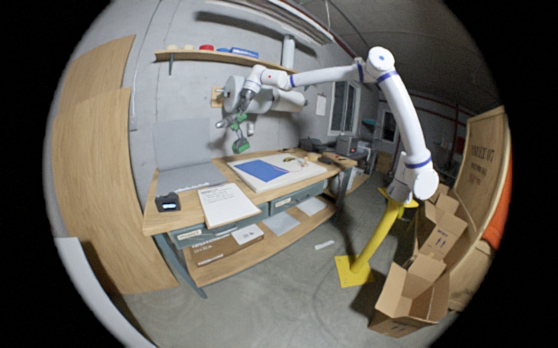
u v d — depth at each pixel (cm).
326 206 164.7
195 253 80.0
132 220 55.4
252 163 103.0
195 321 46.8
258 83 72.9
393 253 109.6
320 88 177.6
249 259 91.7
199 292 63.5
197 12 55.9
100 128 36.7
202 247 86.8
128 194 54.8
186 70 78.8
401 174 63.1
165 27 47.7
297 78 73.5
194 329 39.7
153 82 65.6
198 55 73.0
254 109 100.8
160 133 75.1
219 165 103.4
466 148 57.9
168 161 84.8
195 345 26.4
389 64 36.9
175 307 51.0
